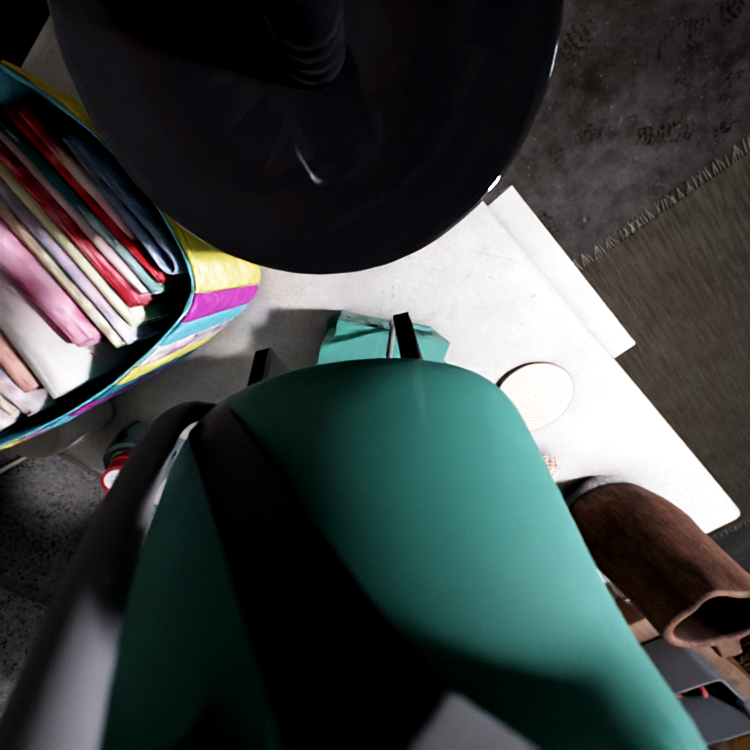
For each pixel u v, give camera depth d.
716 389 1.329
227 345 0.376
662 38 0.903
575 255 1.127
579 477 0.458
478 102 0.092
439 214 0.101
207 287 0.215
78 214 0.201
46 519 0.545
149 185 0.097
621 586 0.363
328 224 0.104
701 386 1.325
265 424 0.050
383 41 0.090
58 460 0.625
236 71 0.092
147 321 0.247
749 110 0.970
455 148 0.096
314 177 0.101
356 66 0.093
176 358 0.309
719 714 0.576
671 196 1.058
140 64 0.088
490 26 0.085
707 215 1.076
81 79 0.087
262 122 0.096
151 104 0.091
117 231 0.204
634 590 0.345
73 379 0.239
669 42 0.907
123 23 0.084
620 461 0.447
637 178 1.037
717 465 1.487
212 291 0.227
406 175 0.099
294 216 0.103
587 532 0.403
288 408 0.051
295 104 0.096
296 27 0.070
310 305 0.359
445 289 0.353
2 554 0.478
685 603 0.301
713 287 1.169
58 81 0.280
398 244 0.104
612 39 0.903
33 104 0.189
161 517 0.051
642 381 1.314
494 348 0.381
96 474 0.658
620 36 0.901
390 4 0.086
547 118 0.973
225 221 0.102
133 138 0.093
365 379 0.053
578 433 0.428
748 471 1.502
